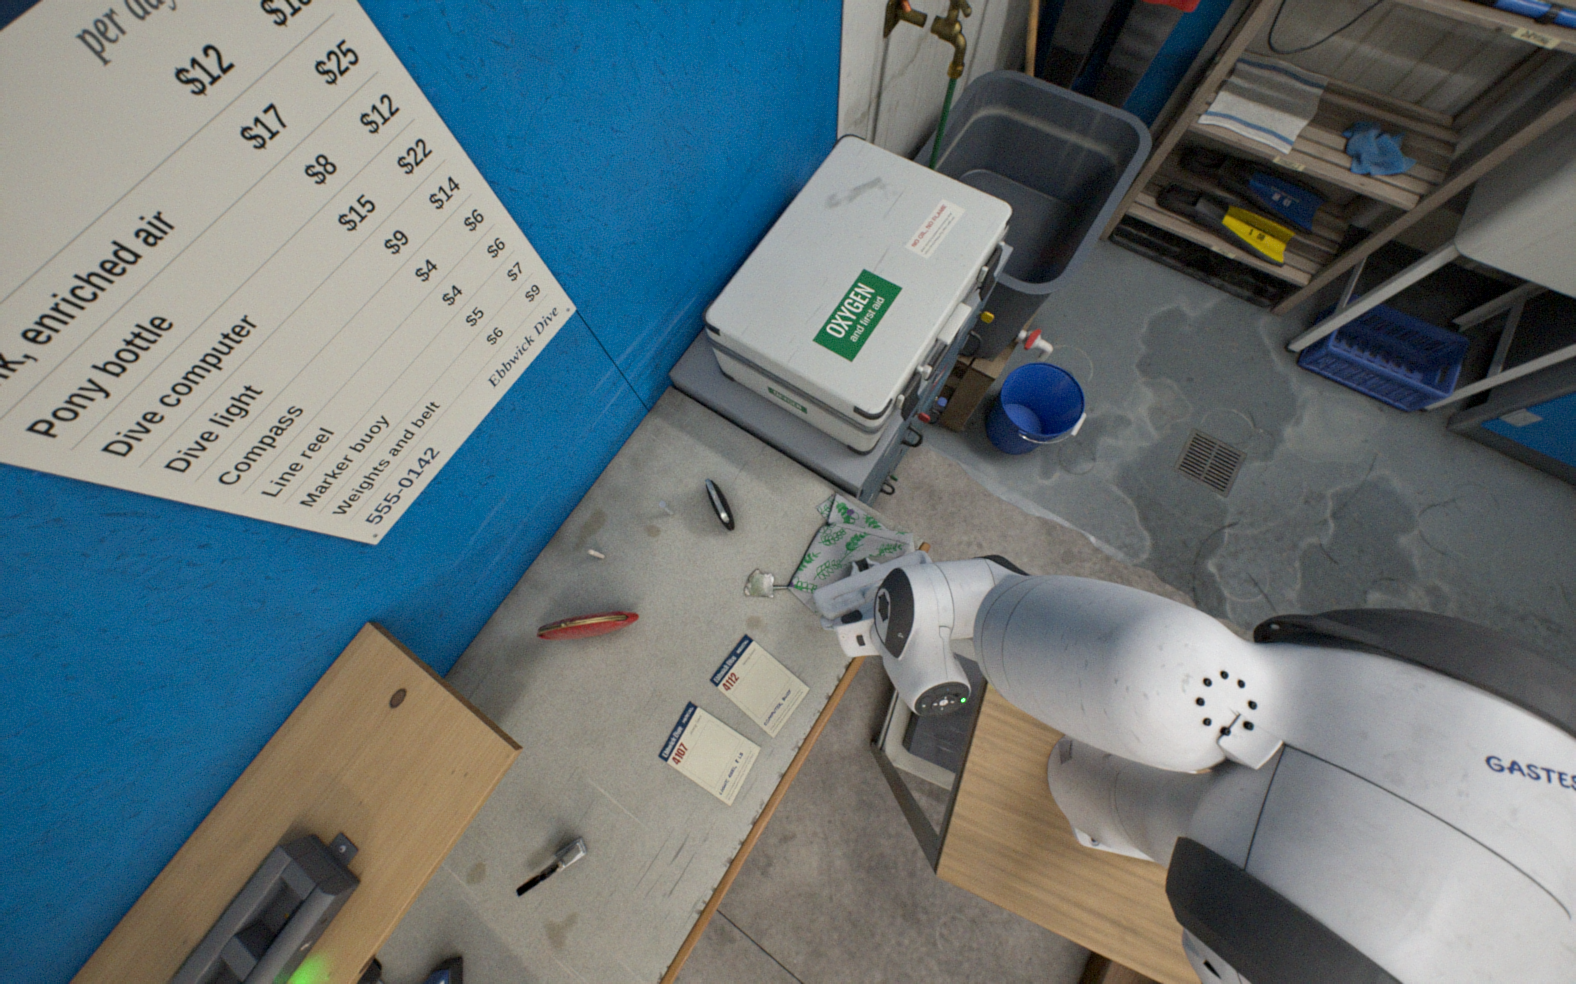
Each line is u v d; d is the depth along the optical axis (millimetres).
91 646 436
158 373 377
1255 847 233
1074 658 297
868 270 827
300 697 655
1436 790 209
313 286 430
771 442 982
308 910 549
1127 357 1965
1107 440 1879
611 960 765
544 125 532
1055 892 736
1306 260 1851
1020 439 1729
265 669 590
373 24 376
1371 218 1901
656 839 806
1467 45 1466
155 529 430
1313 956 205
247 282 392
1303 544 1731
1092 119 1323
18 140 280
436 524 697
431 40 415
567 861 758
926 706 586
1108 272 2075
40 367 328
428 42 414
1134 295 2037
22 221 294
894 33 1053
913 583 585
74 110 290
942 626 580
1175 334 1978
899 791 1109
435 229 488
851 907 1535
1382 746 224
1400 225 1550
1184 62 1841
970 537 1818
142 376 370
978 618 403
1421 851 203
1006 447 1843
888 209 858
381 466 572
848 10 871
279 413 458
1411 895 200
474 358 601
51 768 458
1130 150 1298
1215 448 1843
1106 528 1791
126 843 557
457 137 469
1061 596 335
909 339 787
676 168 728
